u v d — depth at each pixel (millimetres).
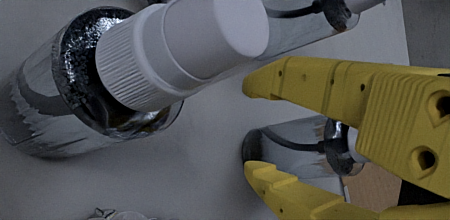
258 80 114
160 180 185
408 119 65
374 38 392
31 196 141
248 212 233
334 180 315
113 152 167
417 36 2093
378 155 72
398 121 67
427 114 62
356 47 359
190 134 201
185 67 79
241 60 75
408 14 2093
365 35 375
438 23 2010
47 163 146
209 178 209
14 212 137
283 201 117
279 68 106
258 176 128
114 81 88
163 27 76
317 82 96
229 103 224
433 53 2064
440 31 2014
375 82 71
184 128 198
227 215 219
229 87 225
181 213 194
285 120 266
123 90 89
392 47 430
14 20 140
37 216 143
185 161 197
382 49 407
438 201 71
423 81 62
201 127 207
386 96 69
